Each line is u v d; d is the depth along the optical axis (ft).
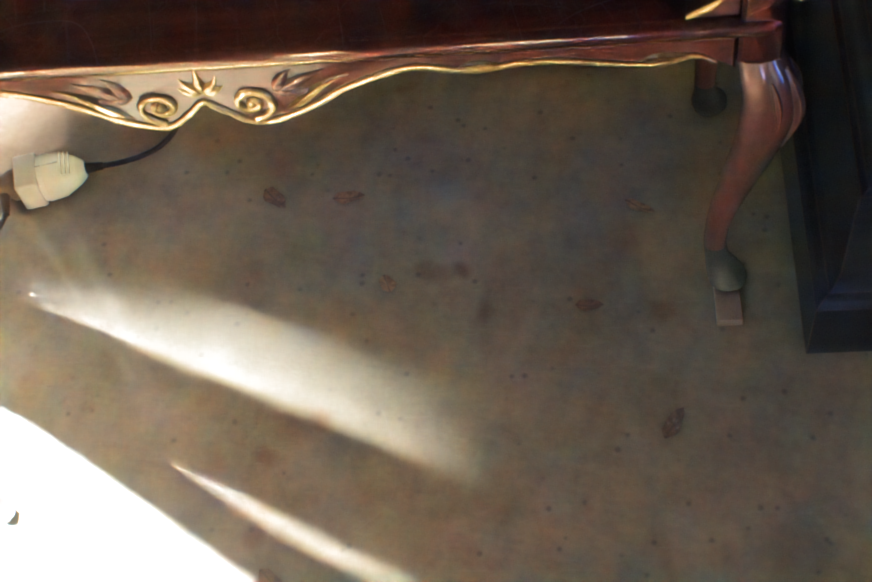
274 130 5.311
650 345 4.734
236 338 4.907
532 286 4.886
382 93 5.341
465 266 4.950
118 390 4.858
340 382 4.787
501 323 4.830
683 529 4.424
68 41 3.832
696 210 4.962
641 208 4.985
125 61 3.779
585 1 3.716
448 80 5.339
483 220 5.032
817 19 4.572
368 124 5.280
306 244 5.059
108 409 4.828
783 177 4.986
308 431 4.713
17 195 5.200
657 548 4.404
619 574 4.377
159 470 4.701
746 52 3.732
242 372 4.842
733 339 4.714
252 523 4.579
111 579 4.538
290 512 4.584
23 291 5.087
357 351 4.836
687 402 4.624
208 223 5.144
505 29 3.700
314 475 4.636
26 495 4.707
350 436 4.689
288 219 5.117
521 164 5.127
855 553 4.334
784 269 4.818
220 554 4.540
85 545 4.602
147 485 4.680
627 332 4.766
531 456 4.591
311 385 4.792
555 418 4.645
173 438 4.751
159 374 4.871
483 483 4.564
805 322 4.642
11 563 4.599
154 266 5.081
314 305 4.938
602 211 4.999
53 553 4.600
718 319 4.715
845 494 4.424
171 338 4.934
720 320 4.713
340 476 4.625
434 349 4.809
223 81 3.876
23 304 5.061
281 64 3.808
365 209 5.104
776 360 4.662
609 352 4.738
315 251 5.042
